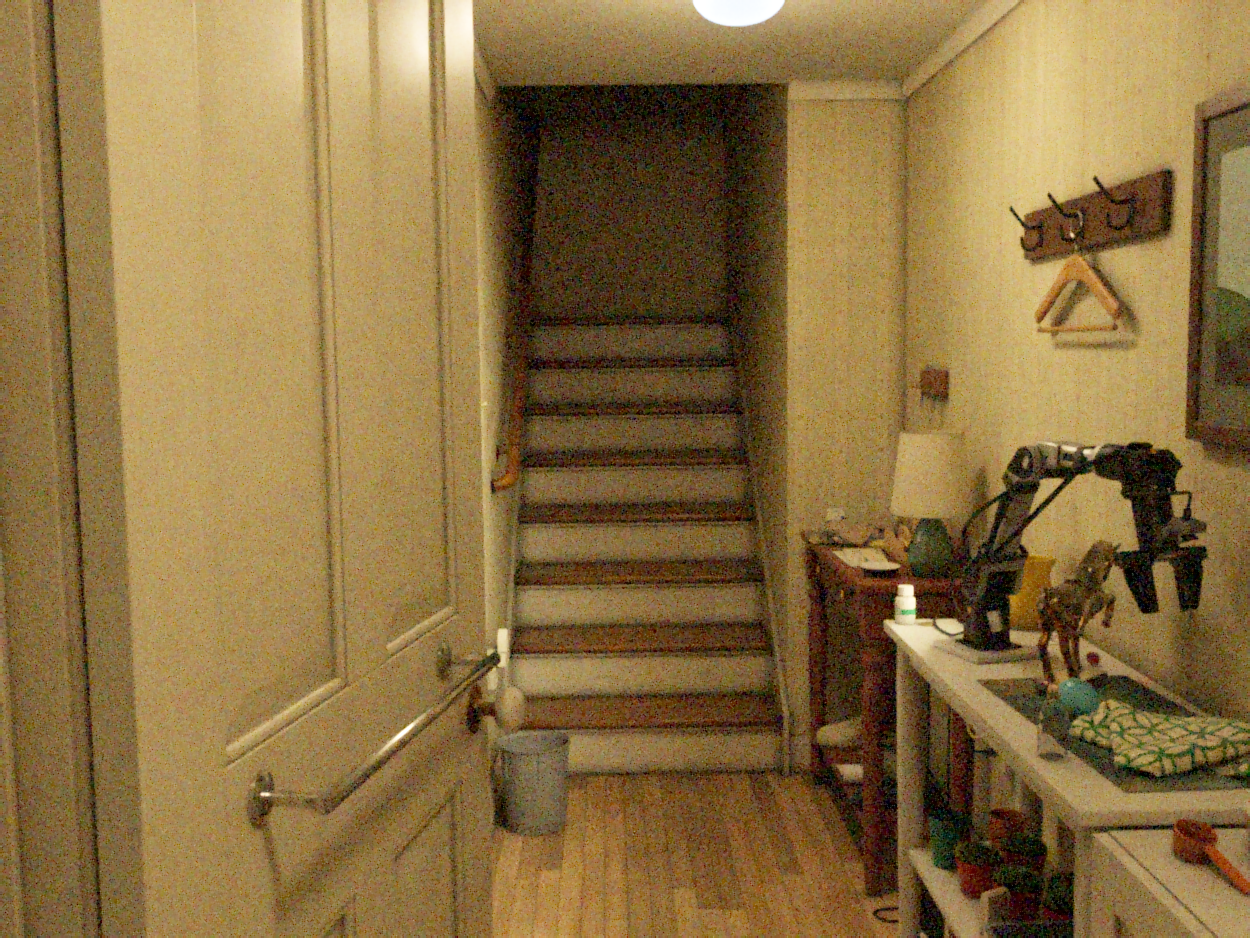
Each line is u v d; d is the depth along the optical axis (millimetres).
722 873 3360
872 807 3173
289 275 1078
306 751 1104
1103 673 2133
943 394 3522
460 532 1531
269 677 1045
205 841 932
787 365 4038
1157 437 2187
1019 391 2916
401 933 1358
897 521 3874
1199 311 1981
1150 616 2225
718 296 5998
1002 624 2361
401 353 1345
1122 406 2334
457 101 1511
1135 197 2221
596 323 5726
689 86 5904
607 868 3401
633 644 4345
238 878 983
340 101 1170
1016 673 2238
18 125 810
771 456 4464
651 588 4606
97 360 823
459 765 1533
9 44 805
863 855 3468
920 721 2638
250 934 1003
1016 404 2938
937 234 3617
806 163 3977
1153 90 2184
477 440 1598
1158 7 2160
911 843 2667
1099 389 2442
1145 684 2155
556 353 5763
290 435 1082
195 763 917
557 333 5755
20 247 817
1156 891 1390
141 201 844
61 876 857
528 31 3280
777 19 3191
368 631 1244
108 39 806
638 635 4467
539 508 5011
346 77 1183
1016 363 2934
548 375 5523
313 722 1118
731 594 4612
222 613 974
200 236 925
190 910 911
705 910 3139
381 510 1280
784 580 4174
